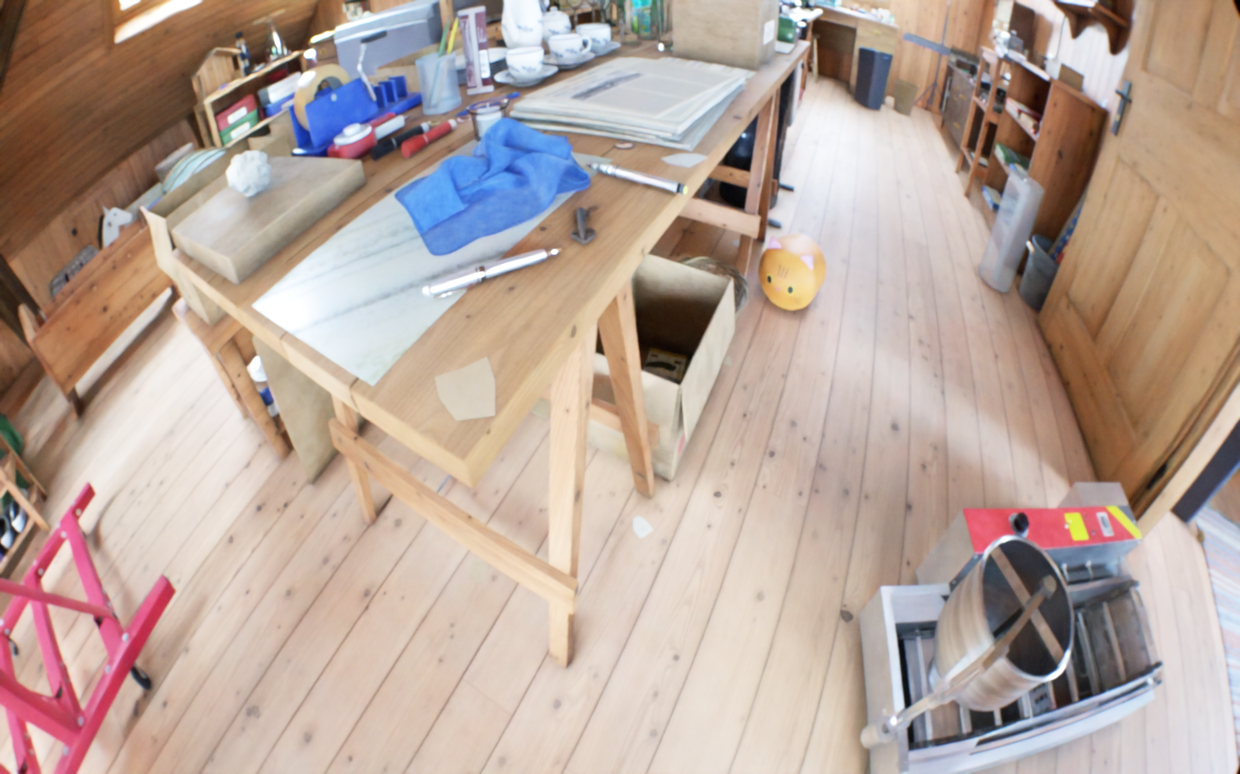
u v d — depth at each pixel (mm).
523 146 580
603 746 809
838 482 1184
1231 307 477
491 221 495
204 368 1559
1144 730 536
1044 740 555
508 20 1029
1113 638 625
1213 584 672
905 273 1845
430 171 614
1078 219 1296
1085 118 1290
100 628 685
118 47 1410
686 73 841
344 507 1159
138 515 1076
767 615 970
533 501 1180
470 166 519
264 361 796
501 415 323
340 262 468
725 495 1178
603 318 684
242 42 2425
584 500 1181
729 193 2164
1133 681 532
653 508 1162
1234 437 622
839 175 2519
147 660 780
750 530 1111
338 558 1060
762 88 896
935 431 1275
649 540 1106
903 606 810
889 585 982
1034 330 1609
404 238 489
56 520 995
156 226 824
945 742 636
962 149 2659
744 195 2117
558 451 660
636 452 996
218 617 910
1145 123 793
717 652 925
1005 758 569
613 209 507
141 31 1507
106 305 1414
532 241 467
